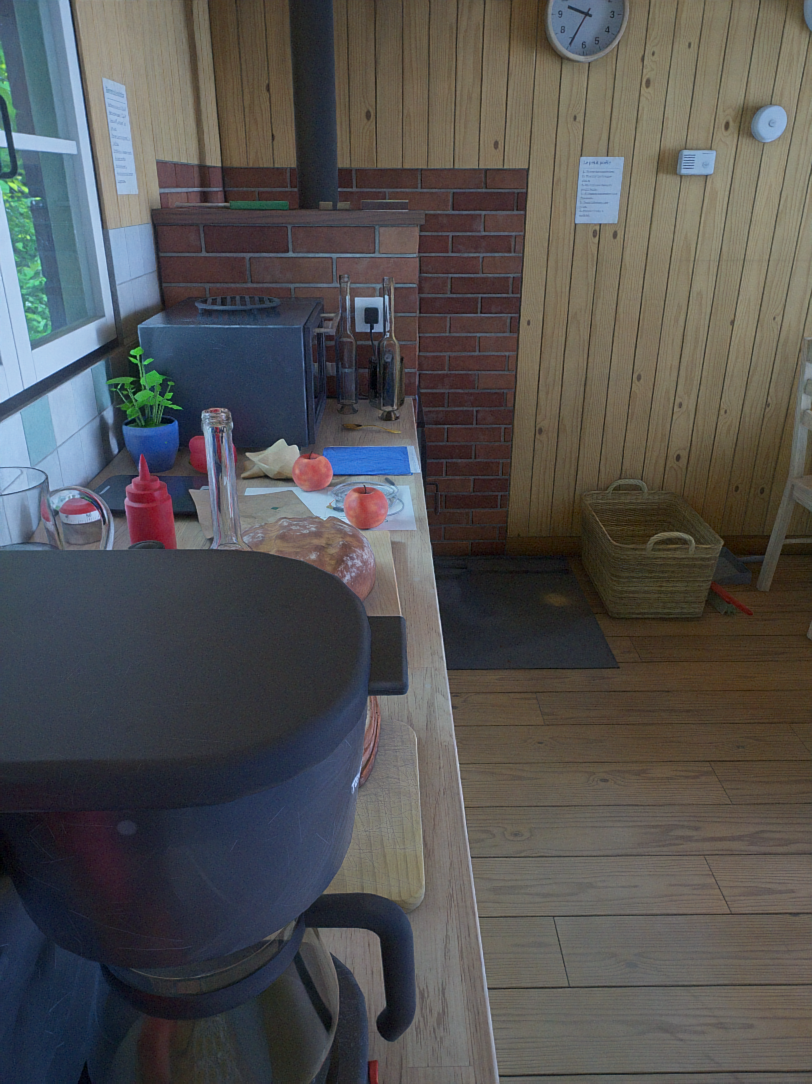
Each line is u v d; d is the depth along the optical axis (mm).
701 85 2711
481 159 2783
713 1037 1485
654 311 3002
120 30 1726
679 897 1772
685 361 3080
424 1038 529
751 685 2523
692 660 2655
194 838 295
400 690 333
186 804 278
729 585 3154
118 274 1694
